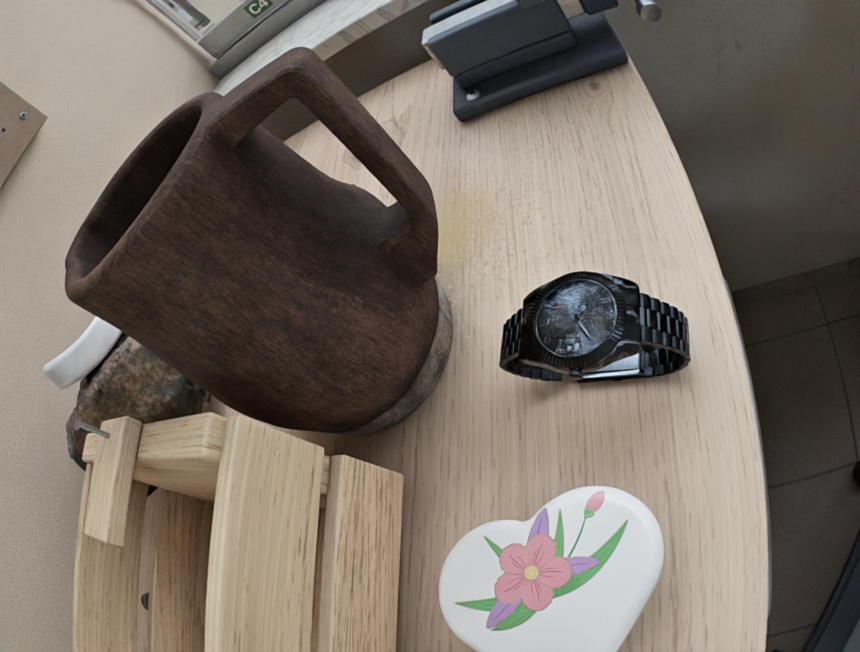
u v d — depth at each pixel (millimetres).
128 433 179
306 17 532
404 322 217
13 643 232
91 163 441
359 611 182
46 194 385
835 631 437
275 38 565
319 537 243
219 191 152
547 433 217
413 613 210
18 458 315
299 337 189
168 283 152
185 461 161
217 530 143
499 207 292
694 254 209
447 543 219
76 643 176
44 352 367
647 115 258
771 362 899
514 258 270
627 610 127
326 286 190
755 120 545
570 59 297
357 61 542
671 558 161
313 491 181
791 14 370
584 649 127
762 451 217
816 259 806
